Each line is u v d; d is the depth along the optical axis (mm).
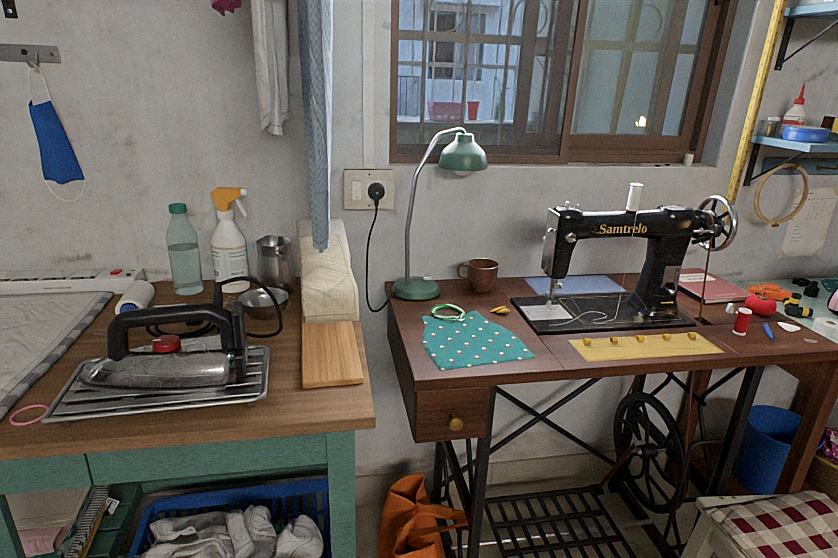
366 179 1210
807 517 1025
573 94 1302
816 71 1350
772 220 1441
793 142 1244
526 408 1463
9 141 1082
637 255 1462
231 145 1162
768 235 1517
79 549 1063
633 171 1363
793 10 1232
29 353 876
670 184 1397
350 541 897
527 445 1654
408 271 1234
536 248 1397
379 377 1460
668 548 1299
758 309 1204
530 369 958
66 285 1120
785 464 1310
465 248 1359
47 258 1182
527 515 1599
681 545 1308
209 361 782
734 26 1333
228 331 800
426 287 1239
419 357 983
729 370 1690
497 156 1326
